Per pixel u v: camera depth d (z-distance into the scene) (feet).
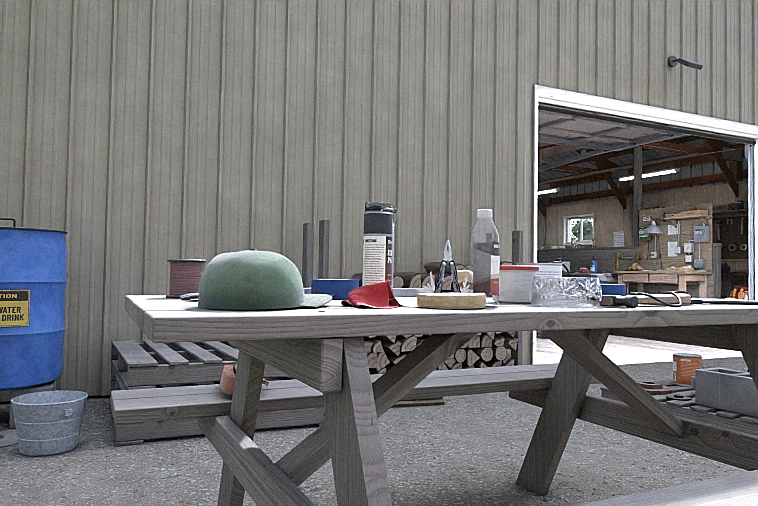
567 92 18.218
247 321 3.043
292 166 14.577
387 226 4.434
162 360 11.084
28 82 12.203
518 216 17.429
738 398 10.374
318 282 4.909
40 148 12.312
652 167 40.688
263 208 14.241
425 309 3.823
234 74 14.023
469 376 7.455
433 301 3.899
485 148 16.992
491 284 4.211
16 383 10.033
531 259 17.594
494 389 7.112
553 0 18.174
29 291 10.158
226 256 3.529
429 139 16.224
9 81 12.107
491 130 17.095
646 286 30.436
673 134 26.539
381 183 15.573
